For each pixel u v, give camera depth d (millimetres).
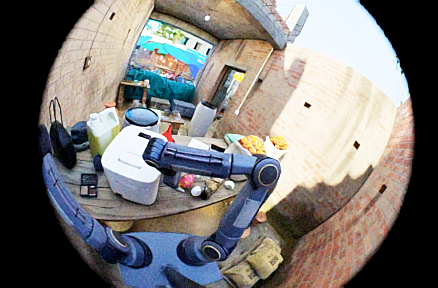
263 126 2079
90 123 300
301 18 1319
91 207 197
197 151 288
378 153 569
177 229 1077
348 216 603
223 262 891
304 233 1221
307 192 1382
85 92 526
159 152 269
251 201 283
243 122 2427
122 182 307
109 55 804
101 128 364
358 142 880
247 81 2399
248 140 884
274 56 1899
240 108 2508
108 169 263
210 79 3488
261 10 1025
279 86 1857
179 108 3432
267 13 1089
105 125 393
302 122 1561
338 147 1120
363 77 693
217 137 3005
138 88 2702
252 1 869
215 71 3334
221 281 621
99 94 958
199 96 3894
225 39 3139
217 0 1069
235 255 1030
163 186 578
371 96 640
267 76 2034
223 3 1138
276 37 1497
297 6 1191
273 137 1175
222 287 536
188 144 1029
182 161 269
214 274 273
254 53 2268
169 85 3240
